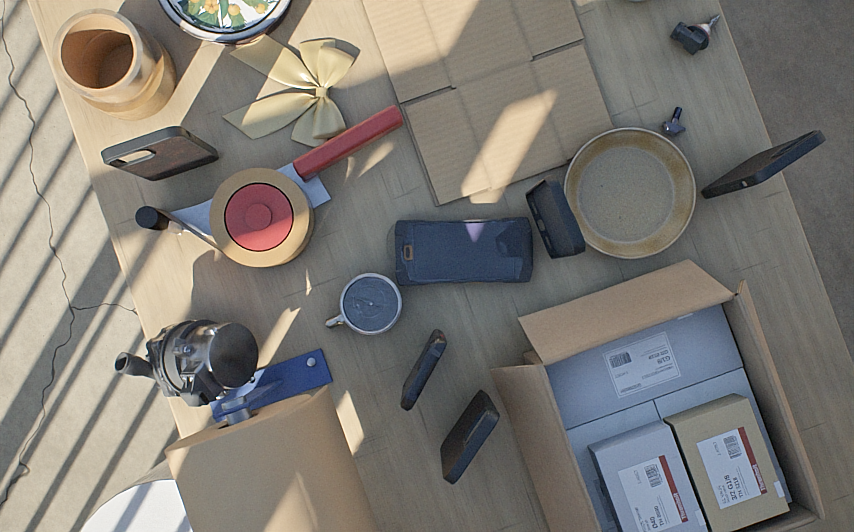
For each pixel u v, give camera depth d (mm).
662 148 948
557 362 877
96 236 1762
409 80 957
